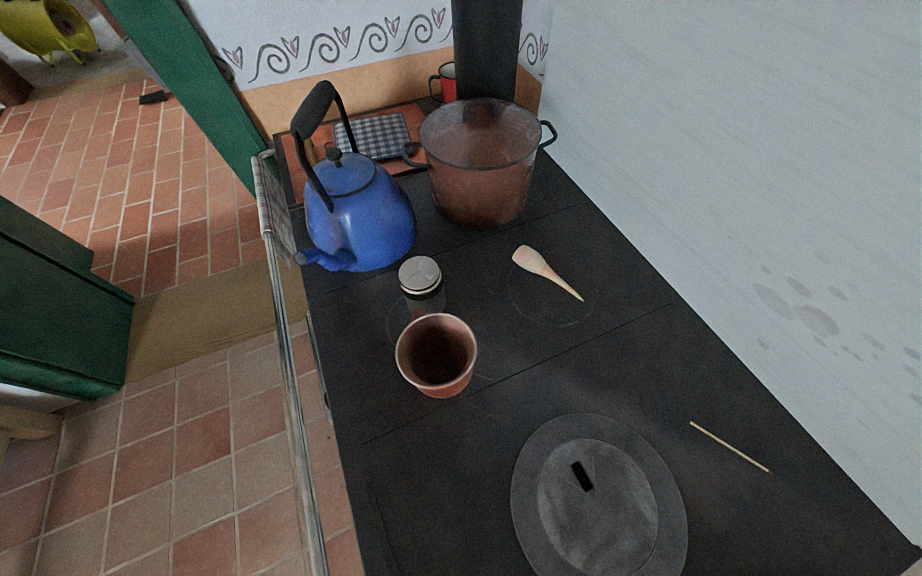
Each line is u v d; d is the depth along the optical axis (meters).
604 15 0.462
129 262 1.608
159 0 0.553
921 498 0.330
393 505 0.380
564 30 0.542
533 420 0.427
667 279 0.534
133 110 2.349
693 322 0.498
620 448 0.408
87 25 2.725
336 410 0.438
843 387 0.358
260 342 1.369
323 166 0.476
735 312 0.444
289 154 0.720
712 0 0.339
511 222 0.614
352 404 0.442
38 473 1.123
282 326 0.528
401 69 0.808
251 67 0.688
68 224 1.753
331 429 1.182
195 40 0.603
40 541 1.023
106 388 1.226
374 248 0.512
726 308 0.454
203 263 1.597
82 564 0.990
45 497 1.085
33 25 2.480
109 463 1.136
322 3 0.655
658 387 0.447
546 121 0.575
